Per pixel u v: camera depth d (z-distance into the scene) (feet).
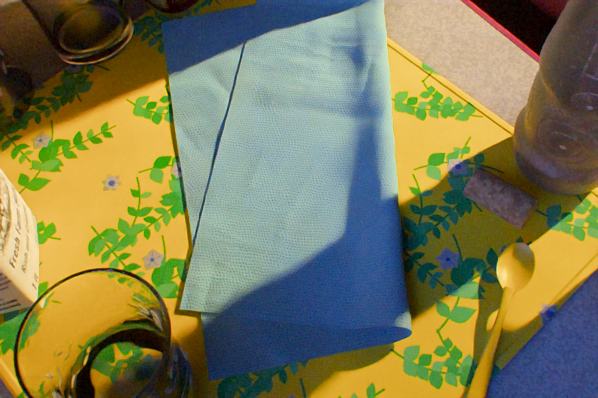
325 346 1.562
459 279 1.621
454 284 1.616
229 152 1.817
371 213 1.674
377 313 1.550
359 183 1.732
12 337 1.626
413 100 1.868
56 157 1.856
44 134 1.894
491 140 1.793
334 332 1.576
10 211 1.537
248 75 1.933
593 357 1.524
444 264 1.641
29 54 2.044
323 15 2.017
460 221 1.691
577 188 1.639
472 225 1.684
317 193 1.744
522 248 1.623
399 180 1.755
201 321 1.614
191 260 1.680
